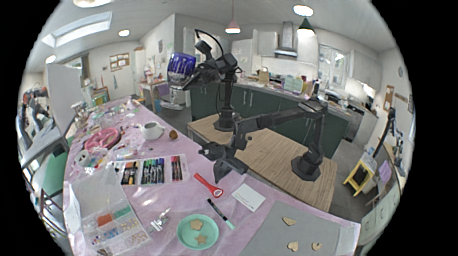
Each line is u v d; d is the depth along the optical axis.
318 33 1.756
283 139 0.858
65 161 0.823
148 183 0.406
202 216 0.309
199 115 2.262
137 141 0.653
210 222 0.297
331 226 0.189
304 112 0.363
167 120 2.554
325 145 0.964
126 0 0.882
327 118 0.886
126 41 3.440
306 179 0.506
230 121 0.944
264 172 0.595
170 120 2.555
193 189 0.413
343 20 0.718
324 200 0.372
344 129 0.767
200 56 4.718
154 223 0.253
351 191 0.780
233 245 0.231
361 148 1.466
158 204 0.341
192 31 2.499
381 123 0.821
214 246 0.229
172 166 0.491
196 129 0.977
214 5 1.787
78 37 1.072
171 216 0.308
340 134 0.811
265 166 0.633
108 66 3.341
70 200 0.184
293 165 0.608
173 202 0.357
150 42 3.246
